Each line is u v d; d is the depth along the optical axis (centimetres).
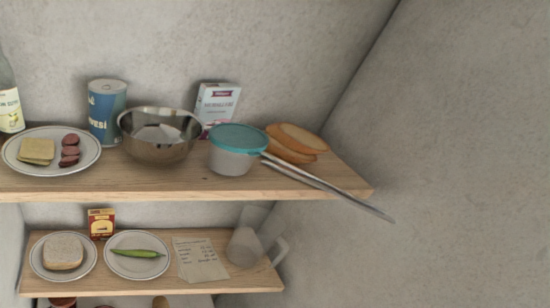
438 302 43.0
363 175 54.6
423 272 44.9
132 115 55.1
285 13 49.1
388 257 50.2
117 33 50.3
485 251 37.7
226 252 82.3
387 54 49.8
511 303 35.4
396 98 48.5
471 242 39.1
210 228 89.0
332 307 62.3
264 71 55.9
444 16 41.7
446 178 41.8
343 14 49.5
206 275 76.1
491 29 36.8
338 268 60.6
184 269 77.3
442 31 42.0
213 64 54.6
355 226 56.5
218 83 54.9
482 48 37.7
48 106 59.4
